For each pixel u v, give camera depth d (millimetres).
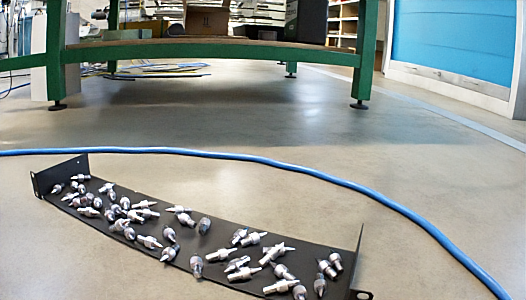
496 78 1649
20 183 417
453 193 504
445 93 2150
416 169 611
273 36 1275
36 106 977
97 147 580
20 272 237
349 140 775
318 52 1080
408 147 756
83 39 11394
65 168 427
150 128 765
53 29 823
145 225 364
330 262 317
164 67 2391
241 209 429
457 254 319
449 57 2097
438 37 2186
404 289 281
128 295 252
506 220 403
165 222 376
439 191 511
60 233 320
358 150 705
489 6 1581
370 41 1104
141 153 599
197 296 266
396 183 539
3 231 290
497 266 296
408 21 2545
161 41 995
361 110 1166
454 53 2035
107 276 270
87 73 2043
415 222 410
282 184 513
